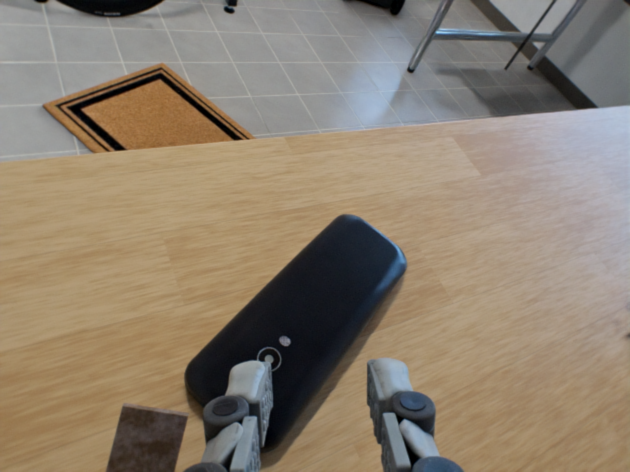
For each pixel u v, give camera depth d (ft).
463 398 0.718
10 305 0.591
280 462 0.581
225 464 0.359
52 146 4.210
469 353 0.773
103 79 4.930
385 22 7.882
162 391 0.587
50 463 0.507
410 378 0.710
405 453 0.357
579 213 1.127
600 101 7.875
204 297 0.682
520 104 7.641
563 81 8.341
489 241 0.960
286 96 5.764
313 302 0.667
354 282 0.714
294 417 0.582
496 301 0.864
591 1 7.696
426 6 8.852
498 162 1.149
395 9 7.890
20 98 4.424
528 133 1.285
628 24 7.281
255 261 0.748
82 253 0.664
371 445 0.630
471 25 8.991
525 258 0.963
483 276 0.893
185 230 0.742
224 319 0.672
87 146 4.303
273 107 5.553
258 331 0.618
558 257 1.000
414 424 0.392
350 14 7.649
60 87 4.669
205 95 5.294
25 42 4.893
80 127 4.378
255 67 5.924
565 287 0.949
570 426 0.750
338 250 0.744
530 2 8.637
